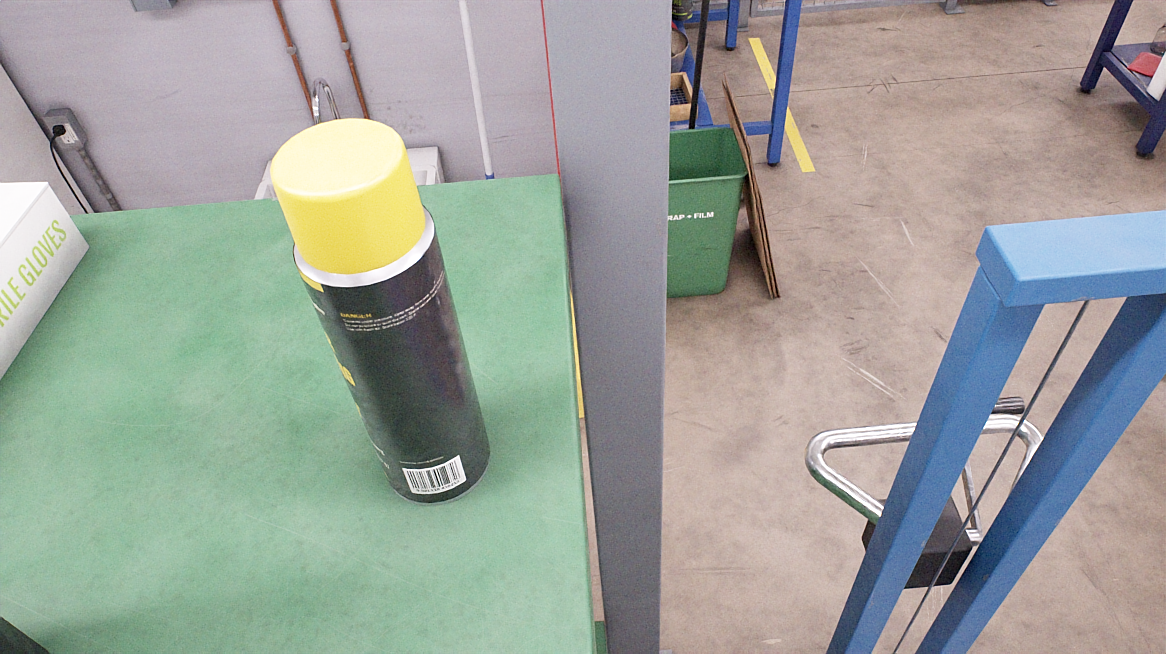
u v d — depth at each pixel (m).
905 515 0.832
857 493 0.940
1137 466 2.211
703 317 2.659
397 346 0.394
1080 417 0.751
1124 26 3.781
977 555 0.982
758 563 2.072
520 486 0.503
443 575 0.466
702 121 3.083
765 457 2.285
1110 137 3.212
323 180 0.338
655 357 0.927
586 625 0.443
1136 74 3.163
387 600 0.457
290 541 0.485
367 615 0.452
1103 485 2.177
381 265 0.362
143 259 0.665
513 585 0.460
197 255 0.665
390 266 0.365
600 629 1.386
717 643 1.940
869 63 3.666
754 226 2.647
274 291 0.632
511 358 0.575
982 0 4.012
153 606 0.461
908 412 2.367
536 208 0.686
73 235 0.659
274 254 0.662
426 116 2.780
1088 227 0.610
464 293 0.621
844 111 3.419
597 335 0.893
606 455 1.060
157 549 0.485
